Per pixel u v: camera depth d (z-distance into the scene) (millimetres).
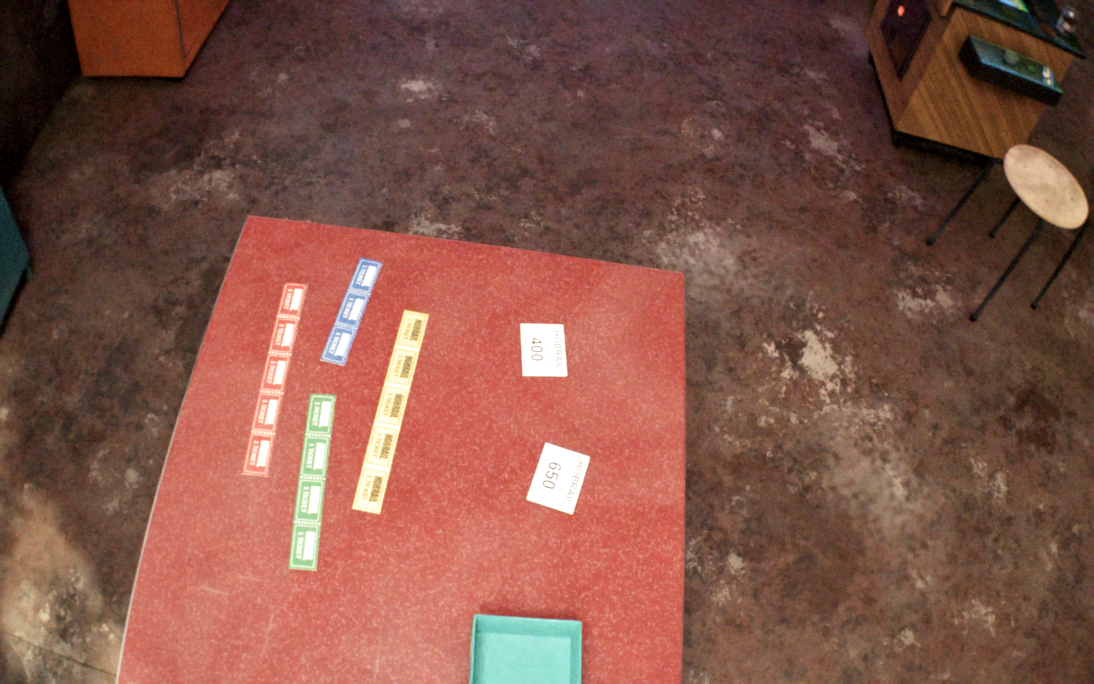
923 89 2530
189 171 2323
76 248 2126
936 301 2434
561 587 859
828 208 2573
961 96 2525
